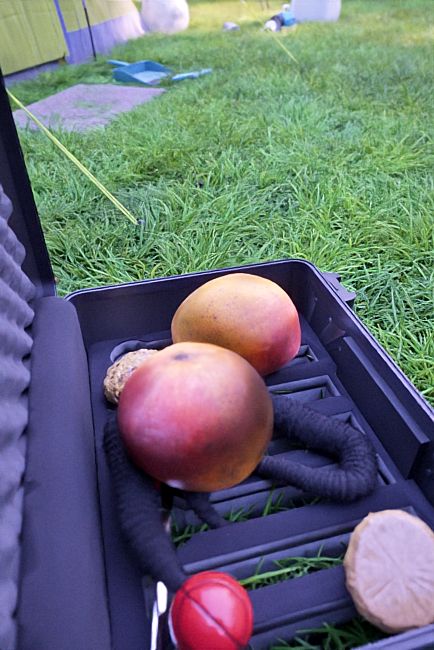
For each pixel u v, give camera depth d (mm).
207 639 324
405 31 3046
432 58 2422
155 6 3251
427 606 363
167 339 653
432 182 1164
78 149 1503
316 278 626
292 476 456
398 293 851
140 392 376
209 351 405
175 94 1937
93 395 570
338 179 1244
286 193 1193
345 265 880
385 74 2089
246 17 3666
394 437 485
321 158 1414
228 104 1888
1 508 337
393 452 491
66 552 324
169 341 656
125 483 405
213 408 367
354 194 1132
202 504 443
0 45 2066
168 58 2520
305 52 2370
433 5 3947
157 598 383
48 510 345
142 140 1467
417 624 359
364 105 1760
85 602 308
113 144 1482
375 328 743
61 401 432
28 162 1395
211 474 386
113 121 1760
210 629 325
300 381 588
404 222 1017
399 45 2734
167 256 880
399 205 1120
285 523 441
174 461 370
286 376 590
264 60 2480
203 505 444
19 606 296
